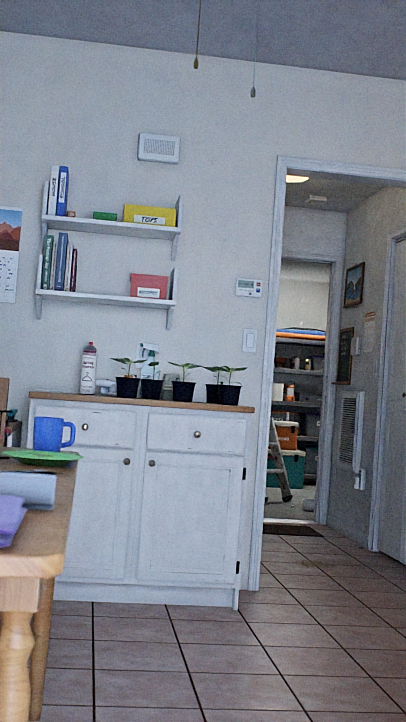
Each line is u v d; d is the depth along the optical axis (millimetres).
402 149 4247
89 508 3568
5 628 1237
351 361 6121
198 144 4113
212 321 4094
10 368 3963
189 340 4077
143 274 3885
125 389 3653
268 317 4113
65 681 2638
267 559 4870
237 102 4145
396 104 4251
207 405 3624
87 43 4059
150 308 4057
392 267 5463
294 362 9335
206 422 3636
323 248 6492
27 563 940
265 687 2715
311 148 4186
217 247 4109
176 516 3614
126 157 4066
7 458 2043
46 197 3793
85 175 4038
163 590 3683
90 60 4058
